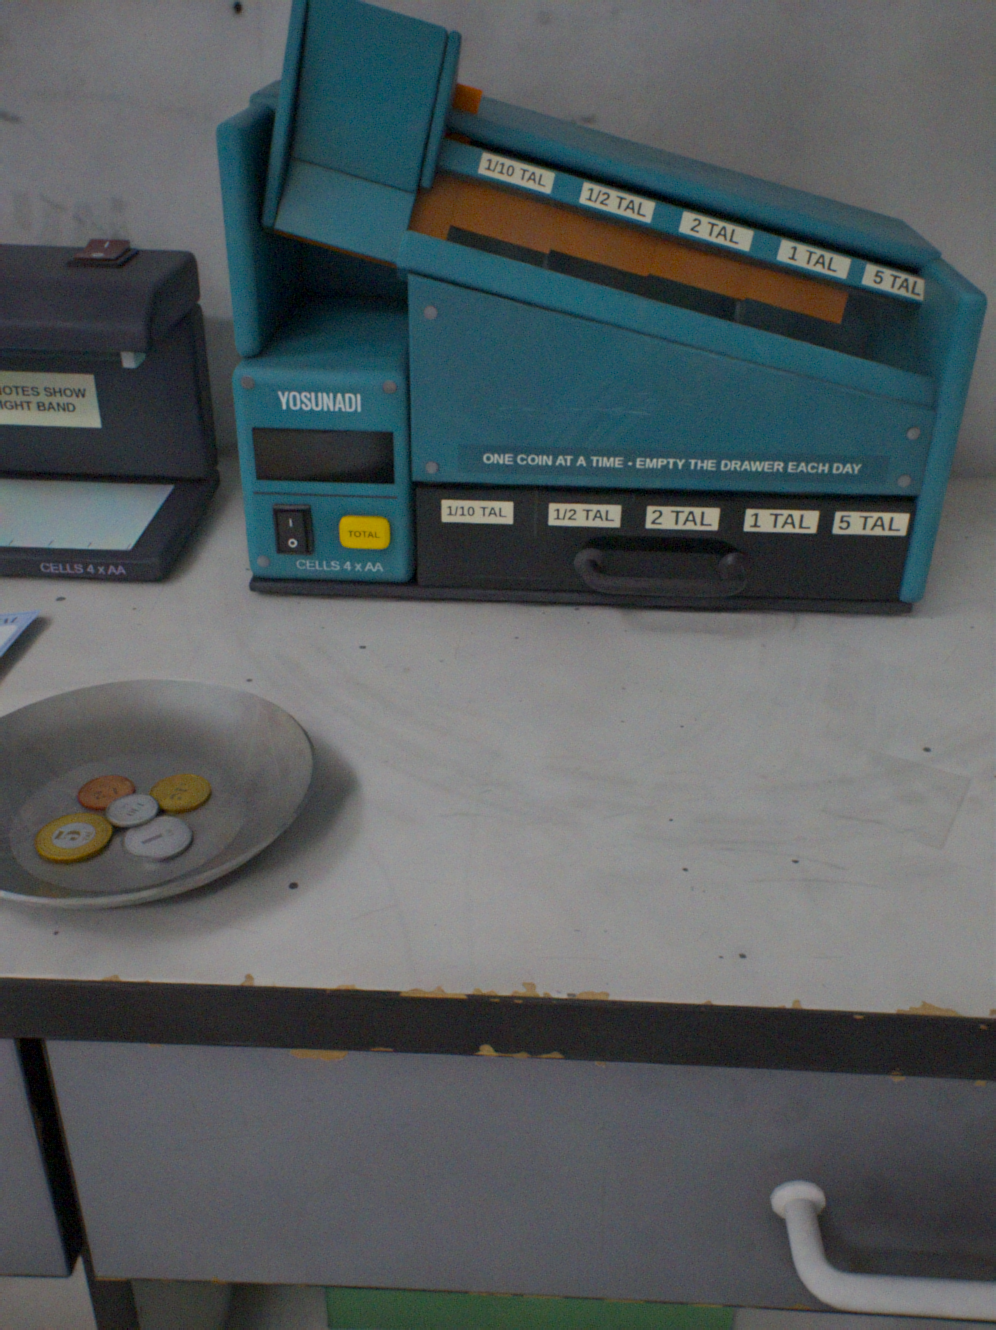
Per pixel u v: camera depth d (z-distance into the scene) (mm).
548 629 611
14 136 727
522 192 580
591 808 486
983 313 546
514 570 631
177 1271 481
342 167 571
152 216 746
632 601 624
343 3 522
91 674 567
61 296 611
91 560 636
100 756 503
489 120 578
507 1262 471
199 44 699
